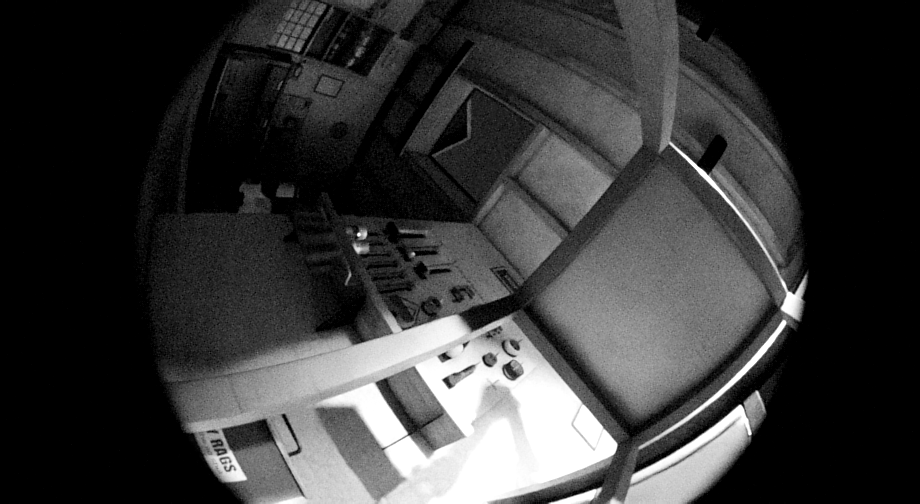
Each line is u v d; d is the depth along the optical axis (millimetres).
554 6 1885
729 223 296
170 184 829
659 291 403
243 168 2094
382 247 1440
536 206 2157
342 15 1956
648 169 385
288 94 2323
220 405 123
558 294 518
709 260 345
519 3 2191
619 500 246
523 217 2387
